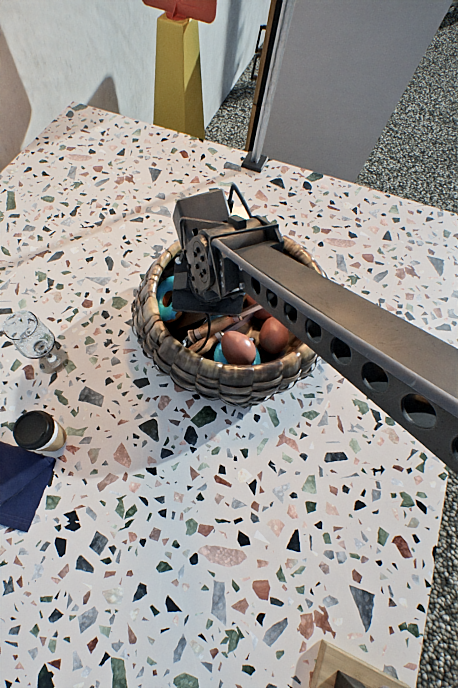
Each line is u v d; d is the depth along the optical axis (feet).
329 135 4.215
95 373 2.060
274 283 0.605
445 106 8.029
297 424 1.930
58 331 2.178
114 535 1.703
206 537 1.699
